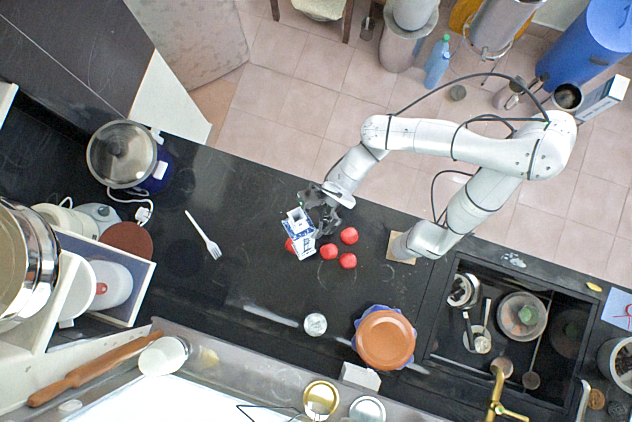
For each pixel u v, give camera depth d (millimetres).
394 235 1287
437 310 1275
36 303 526
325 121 2136
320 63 2165
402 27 1805
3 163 1050
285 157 2120
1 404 520
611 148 2117
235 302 1279
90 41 1050
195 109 1804
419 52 2010
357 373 1028
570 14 1967
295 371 937
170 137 1328
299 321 1273
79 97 1078
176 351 832
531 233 2079
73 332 680
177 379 889
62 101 1025
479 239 1294
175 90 1573
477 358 1486
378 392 1013
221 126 2136
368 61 2165
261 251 1293
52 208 1065
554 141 559
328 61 2166
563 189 2099
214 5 1644
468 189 760
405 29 1810
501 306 1481
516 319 1488
